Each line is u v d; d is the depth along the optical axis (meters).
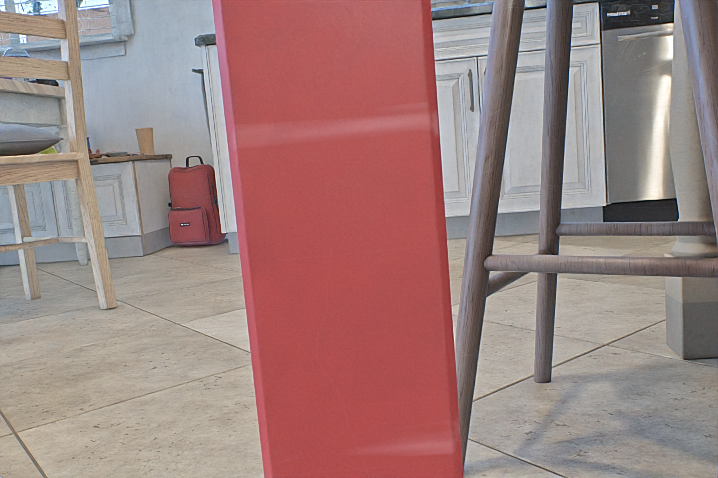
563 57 0.904
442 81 2.603
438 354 0.096
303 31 0.090
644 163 2.539
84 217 1.911
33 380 1.312
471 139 2.611
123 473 0.875
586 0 2.456
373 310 0.095
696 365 1.087
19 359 1.475
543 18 2.515
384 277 0.094
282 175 0.092
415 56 0.090
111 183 3.026
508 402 1.001
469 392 0.779
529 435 0.885
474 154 2.619
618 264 0.681
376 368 0.096
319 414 0.097
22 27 1.718
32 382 1.300
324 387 0.096
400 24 0.090
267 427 0.097
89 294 2.198
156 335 1.583
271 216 0.093
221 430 0.988
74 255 3.085
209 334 1.550
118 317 1.814
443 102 2.604
